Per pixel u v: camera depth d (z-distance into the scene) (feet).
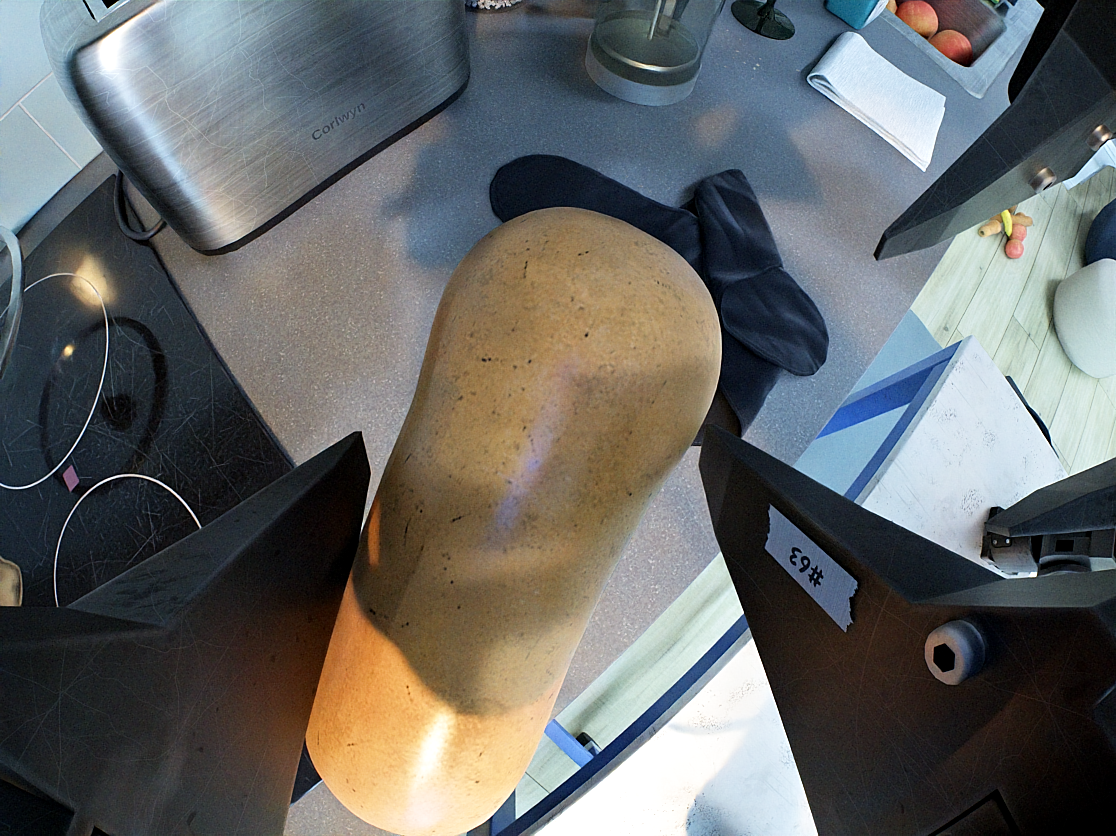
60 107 0.886
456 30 0.995
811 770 0.201
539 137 1.200
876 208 1.261
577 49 1.305
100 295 0.978
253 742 0.175
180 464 0.909
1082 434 4.658
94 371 0.933
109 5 0.527
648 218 1.147
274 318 1.025
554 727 2.914
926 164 1.324
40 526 0.829
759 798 1.043
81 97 0.526
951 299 4.851
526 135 1.199
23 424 0.878
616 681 3.636
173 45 0.557
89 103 0.542
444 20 0.933
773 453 1.048
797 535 0.217
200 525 0.884
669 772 1.051
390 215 1.109
